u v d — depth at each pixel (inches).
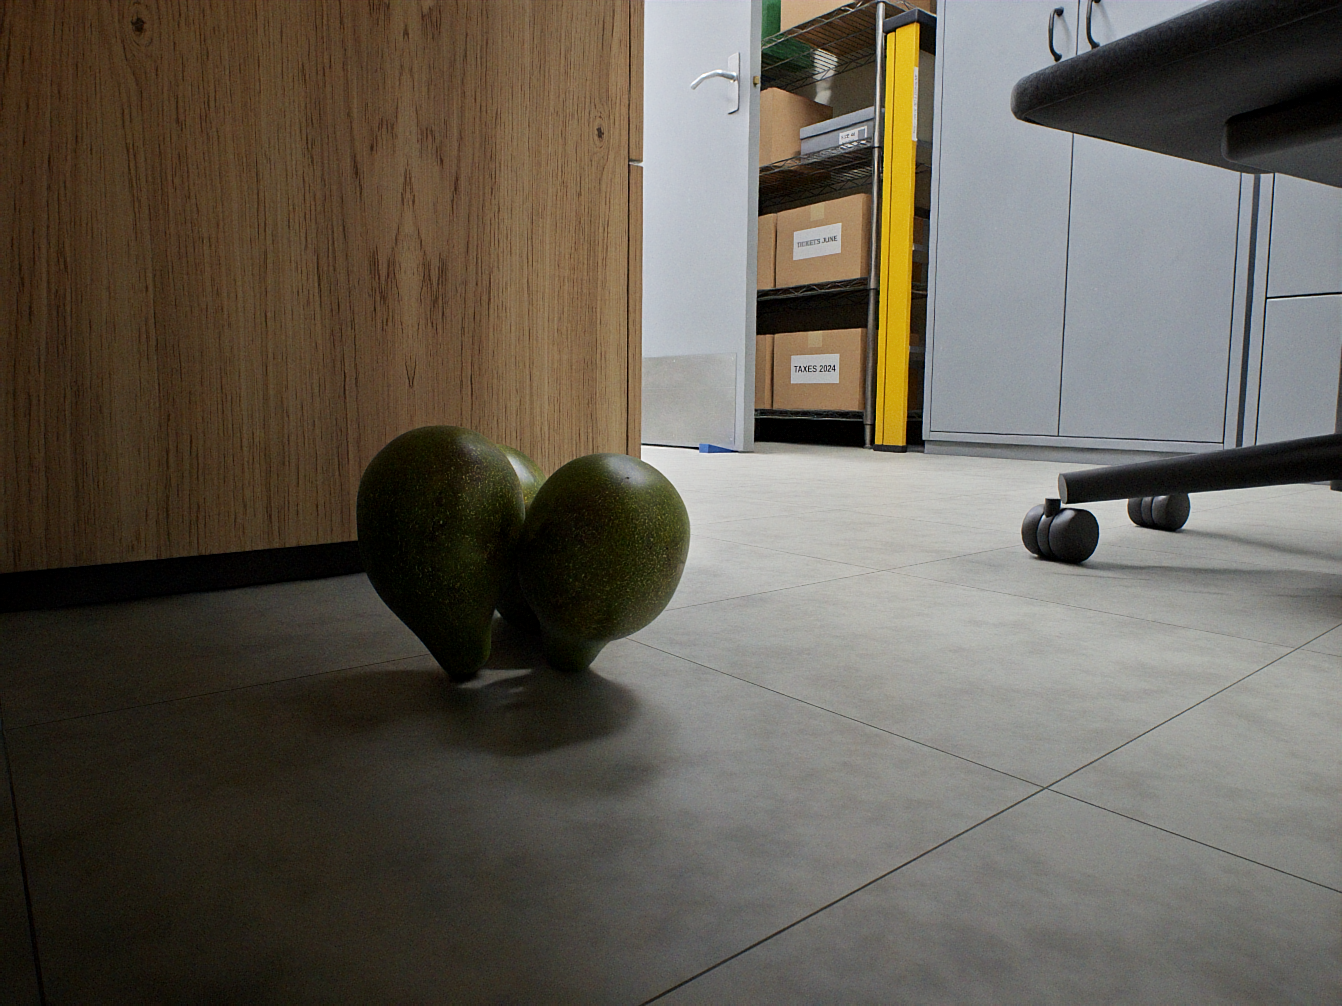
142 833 11.29
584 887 10.21
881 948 9.09
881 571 29.60
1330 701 16.79
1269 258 66.09
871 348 105.52
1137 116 31.03
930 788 12.92
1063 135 84.11
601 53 31.65
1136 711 16.22
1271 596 26.15
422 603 16.32
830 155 108.93
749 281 93.99
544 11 30.06
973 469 75.99
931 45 101.49
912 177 97.04
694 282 100.67
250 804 12.17
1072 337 84.63
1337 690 17.45
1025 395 88.72
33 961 8.66
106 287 22.73
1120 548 34.77
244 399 25.10
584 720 15.57
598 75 31.65
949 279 94.69
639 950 9.03
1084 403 84.10
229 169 24.33
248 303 24.94
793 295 115.12
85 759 13.57
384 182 27.10
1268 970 8.71
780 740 14.73
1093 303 82.87
